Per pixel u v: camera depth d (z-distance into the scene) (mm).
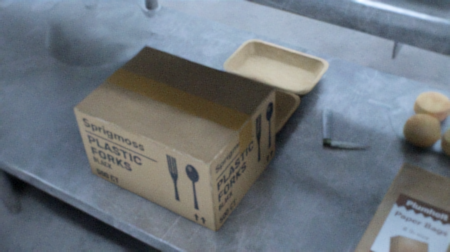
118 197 1252
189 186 1119
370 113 1394
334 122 1379
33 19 1783
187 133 1103
